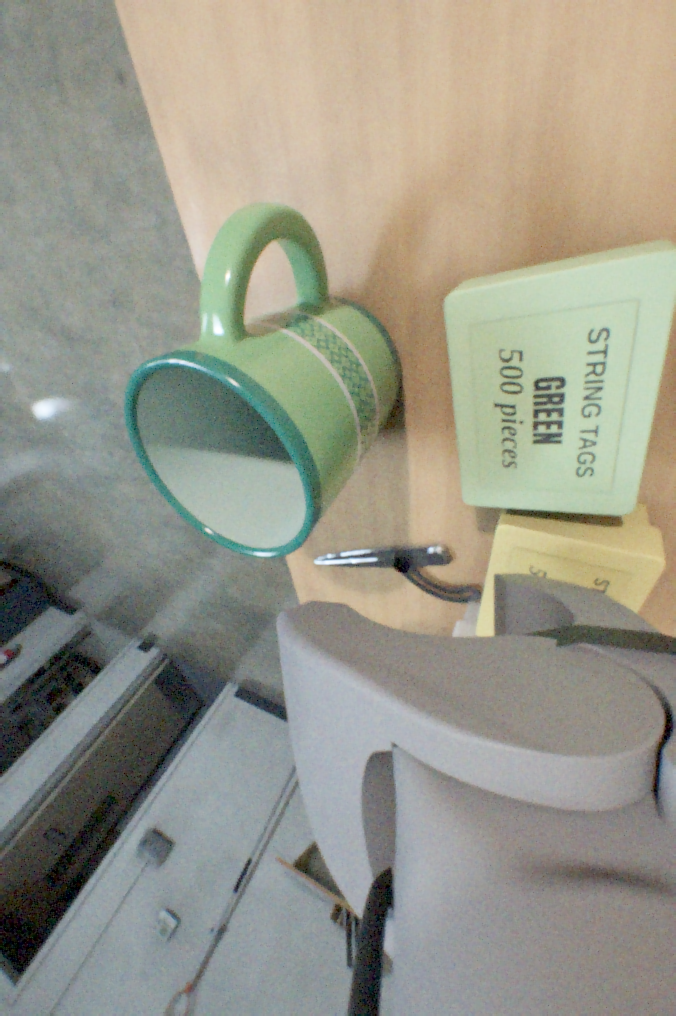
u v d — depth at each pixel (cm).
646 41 11.4
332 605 14.9
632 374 13.0
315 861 255.2
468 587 27.9
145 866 266.1
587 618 11.1
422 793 7.6
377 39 13.9
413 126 14.9
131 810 399.3
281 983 216.3
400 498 26.4
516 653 9.7
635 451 14.3
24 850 308.1
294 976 217.6
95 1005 219.5
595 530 18.0
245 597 243.8
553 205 14.5
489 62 13.0
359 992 7.3
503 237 15.7
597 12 11.5
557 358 13.6
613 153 13.1
